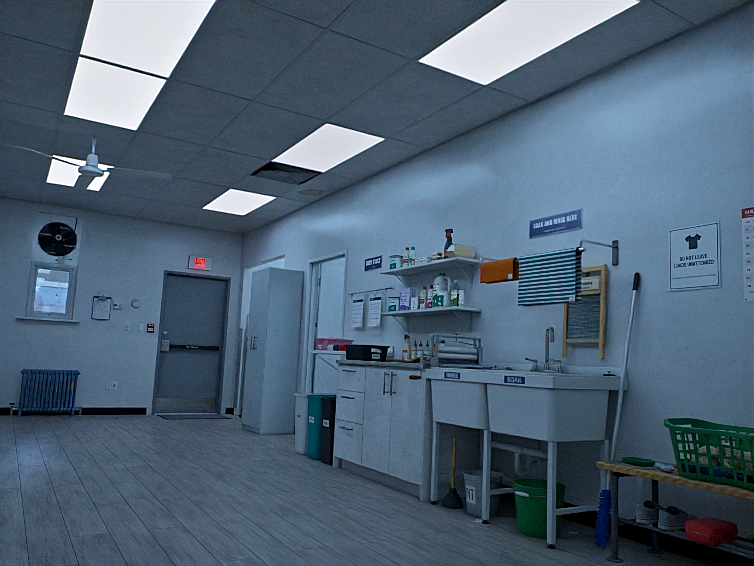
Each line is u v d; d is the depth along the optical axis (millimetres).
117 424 7329
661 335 3296
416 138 5131
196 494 3905
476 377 3633
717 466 2613
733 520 2882
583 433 3252
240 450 5781
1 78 4345
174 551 2772
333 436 5207
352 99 4422
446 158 5152
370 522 3425
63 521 3164
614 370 3505
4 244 7865
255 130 5120
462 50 3652
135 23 3521
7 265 7864
